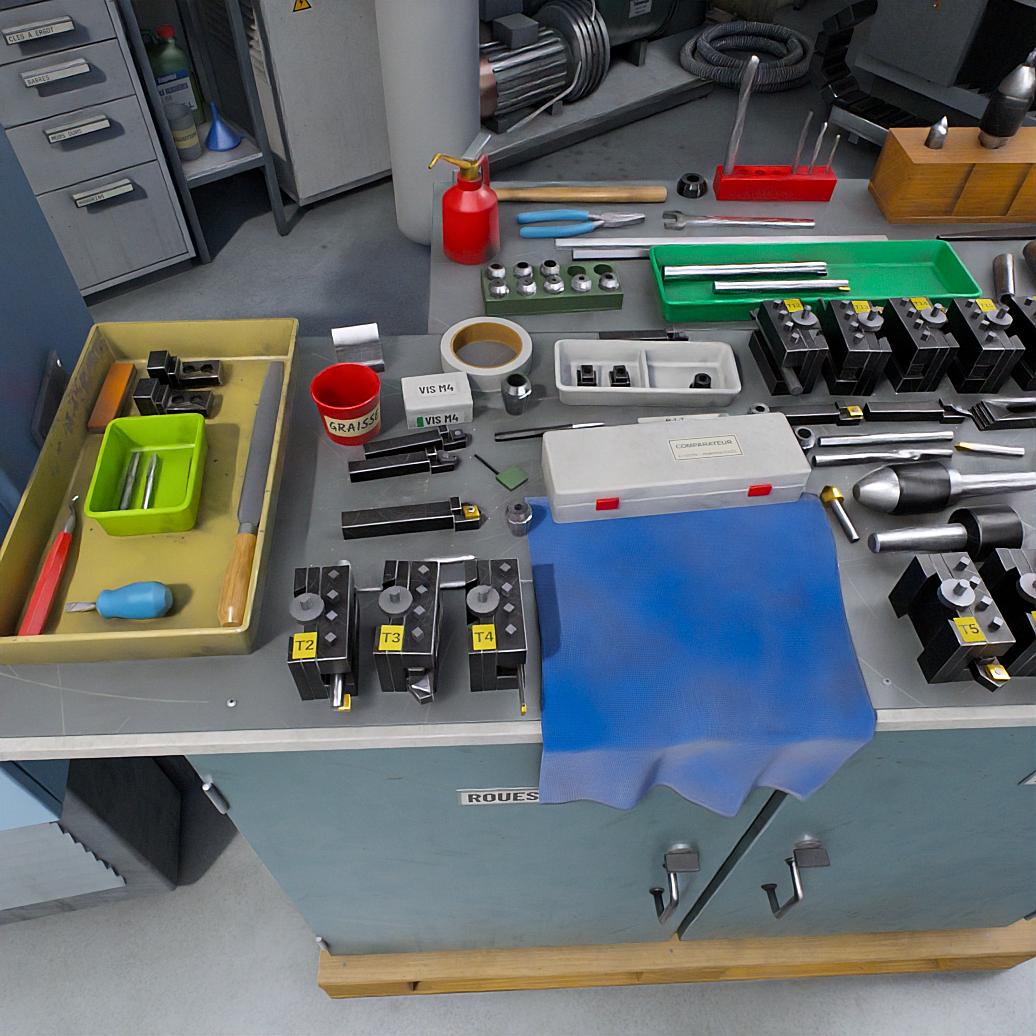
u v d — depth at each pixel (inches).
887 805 33.42
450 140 100.45
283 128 106.12
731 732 25.88
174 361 35.39
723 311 39.63
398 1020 54.64
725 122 134.91
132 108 89.66
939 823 35.49
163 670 27.29
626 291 41.70
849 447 34.22
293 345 34.77
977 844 38.11
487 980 55.42
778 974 55.90
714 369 37.04
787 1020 54.96
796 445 31.67
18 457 38.48
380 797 30.41
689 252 42.12
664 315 39.91
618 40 134.20
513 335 37.28
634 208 46.63
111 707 26.43
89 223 94.52
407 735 25.97
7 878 49.12
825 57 122.43
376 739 25.94
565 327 39.81
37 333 42.83
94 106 87.32
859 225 45.85
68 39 82.12
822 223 45.93
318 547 30.57
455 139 100.64
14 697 26.60
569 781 28.21
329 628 25.46
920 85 116.22
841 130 133.75
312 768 28.07
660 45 153.76
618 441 31.68
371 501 32.01
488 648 25.08
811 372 35.25
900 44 113.69
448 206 40.95
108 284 100.41
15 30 78.24
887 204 46.02
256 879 60.08
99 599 27.65
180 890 59.53
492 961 51.81
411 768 28.43
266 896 59.36
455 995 55.60
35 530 29.69
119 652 26.93
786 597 29.34
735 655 27.63
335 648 25.02
